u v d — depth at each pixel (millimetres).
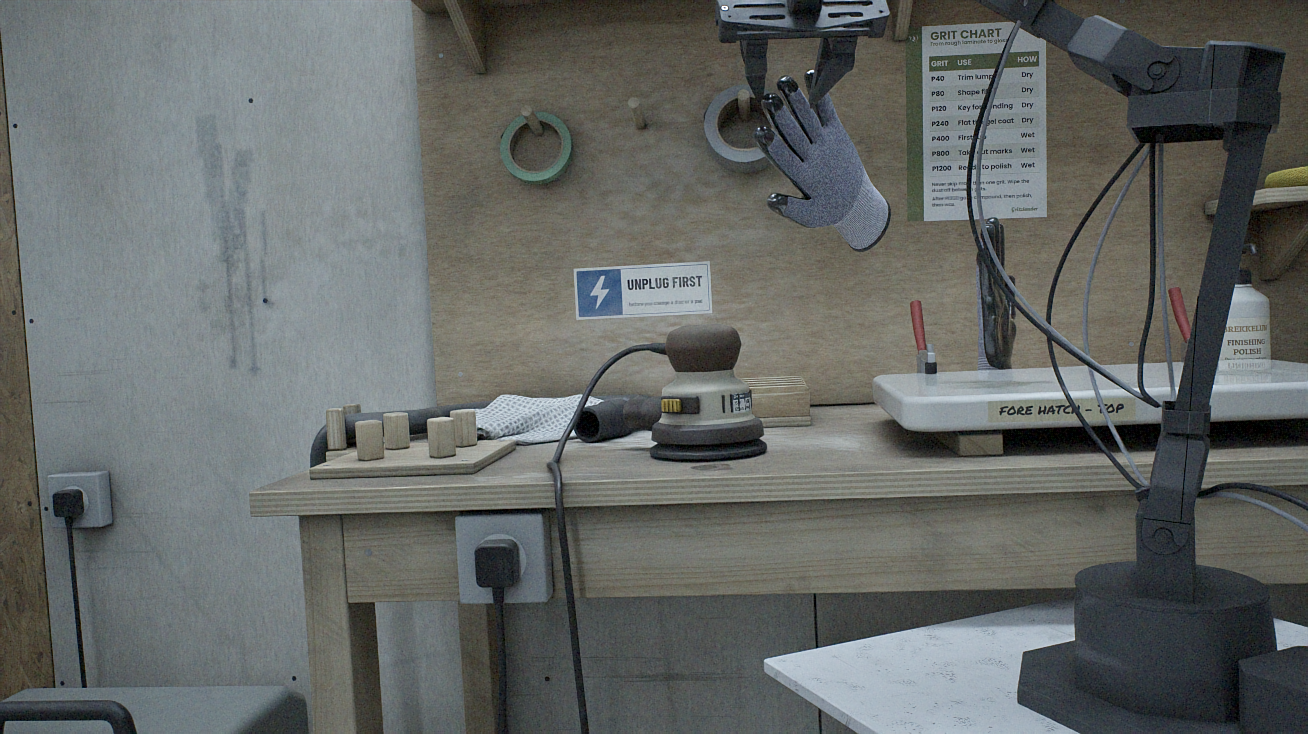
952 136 1408
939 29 1401
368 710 1026
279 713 1257
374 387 1538
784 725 1501
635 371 1474
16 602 1622
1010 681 762
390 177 1516
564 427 1276
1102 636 694
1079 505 909
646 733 1524
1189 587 670
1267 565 895
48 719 1129
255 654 1583
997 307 1241
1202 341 678
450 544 972
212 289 1556
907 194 1419
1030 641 846
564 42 1457
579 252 1473
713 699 1510
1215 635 654
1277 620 867
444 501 934
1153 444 957
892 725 695
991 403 926
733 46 1433
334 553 985
